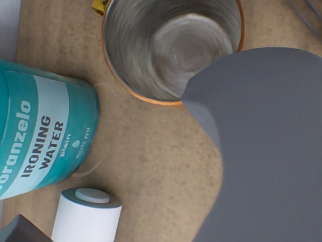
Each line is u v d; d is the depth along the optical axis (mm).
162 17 316
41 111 240
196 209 320
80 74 345
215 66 93
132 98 333
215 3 294
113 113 337
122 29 283
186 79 320
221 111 56
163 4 304
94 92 329
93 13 342
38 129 241
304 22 294
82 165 345
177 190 323
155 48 326
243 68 68
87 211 289
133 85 284
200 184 319
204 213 318
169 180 325
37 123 238
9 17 347
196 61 318
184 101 79
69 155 301
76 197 304
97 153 341
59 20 350
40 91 240
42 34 354
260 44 307
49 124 253
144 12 299
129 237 334
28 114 227
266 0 306
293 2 301
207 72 93
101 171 340
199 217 319
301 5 299
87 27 343
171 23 323
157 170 328
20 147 229
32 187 279
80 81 316
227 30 309
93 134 332
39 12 355
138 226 332
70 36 347
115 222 306
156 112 328
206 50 316
